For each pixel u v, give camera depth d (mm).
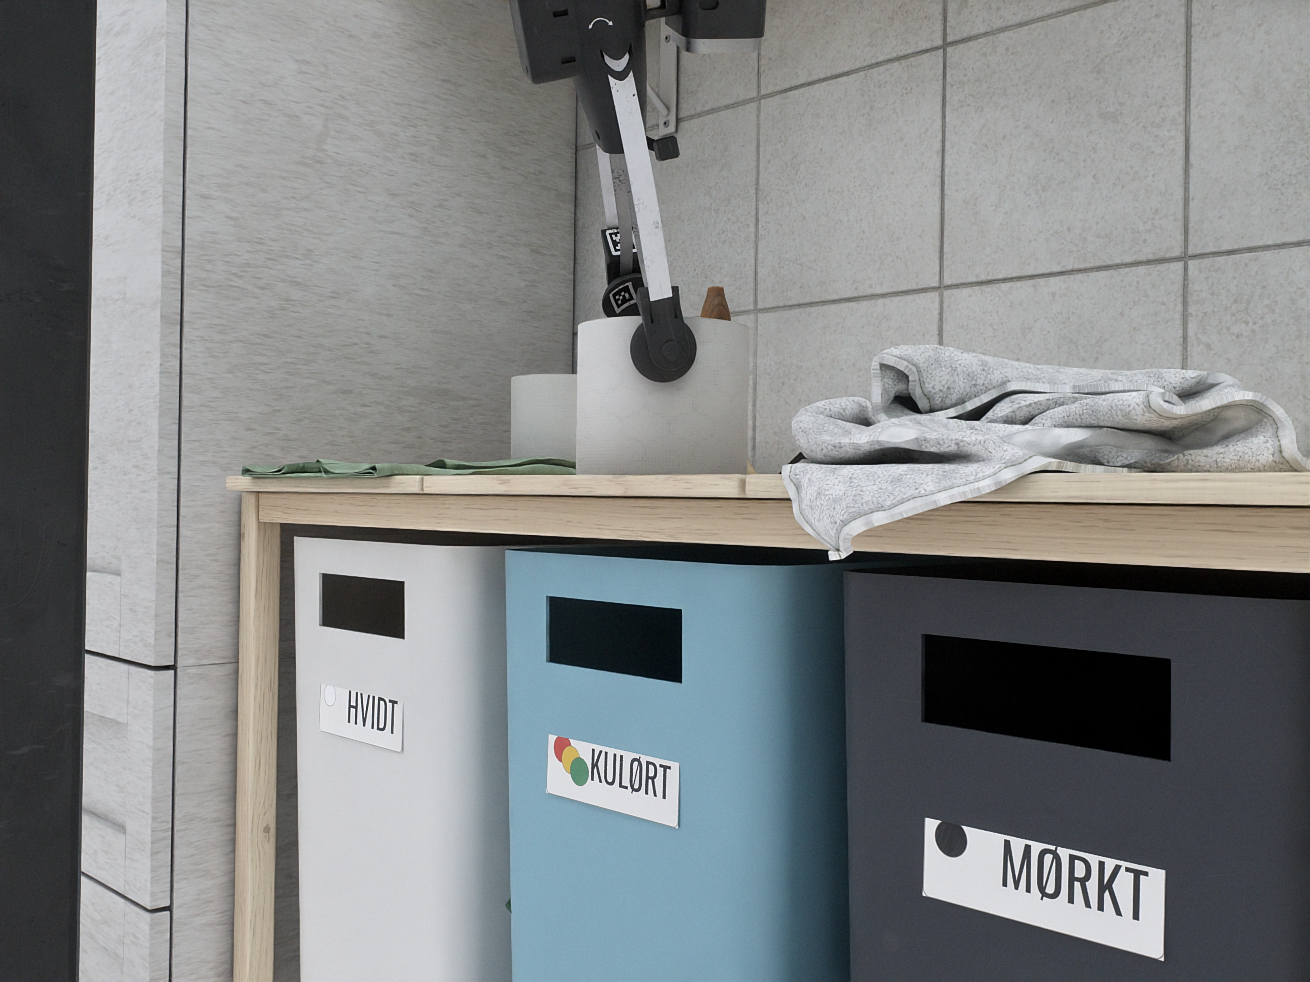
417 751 935
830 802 745
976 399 656
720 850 721
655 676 983
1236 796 518
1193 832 531
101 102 1157
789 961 722
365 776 986
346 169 1163
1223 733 522
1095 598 561
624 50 666
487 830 929
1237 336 869
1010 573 803
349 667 1001
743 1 678
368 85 1179
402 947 951
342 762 1010
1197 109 891
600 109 687
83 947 1157
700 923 733
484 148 1274
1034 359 977
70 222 380
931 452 589
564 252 1350
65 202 379
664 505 727
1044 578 834
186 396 1057
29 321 371
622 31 662
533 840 840
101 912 1109
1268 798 511
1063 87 963
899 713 634
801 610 721
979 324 1012
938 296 1040
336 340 1157
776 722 713
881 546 620
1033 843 583
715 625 723
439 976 923
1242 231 868
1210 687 525
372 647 977
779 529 666
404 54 1206
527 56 669
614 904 784
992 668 786
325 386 1149
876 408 658
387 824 964
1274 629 509
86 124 384
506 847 942
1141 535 528
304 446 1134
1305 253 839
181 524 1055
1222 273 877
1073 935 567
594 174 1342
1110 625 556
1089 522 544
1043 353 972
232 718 1088
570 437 1130
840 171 1112
